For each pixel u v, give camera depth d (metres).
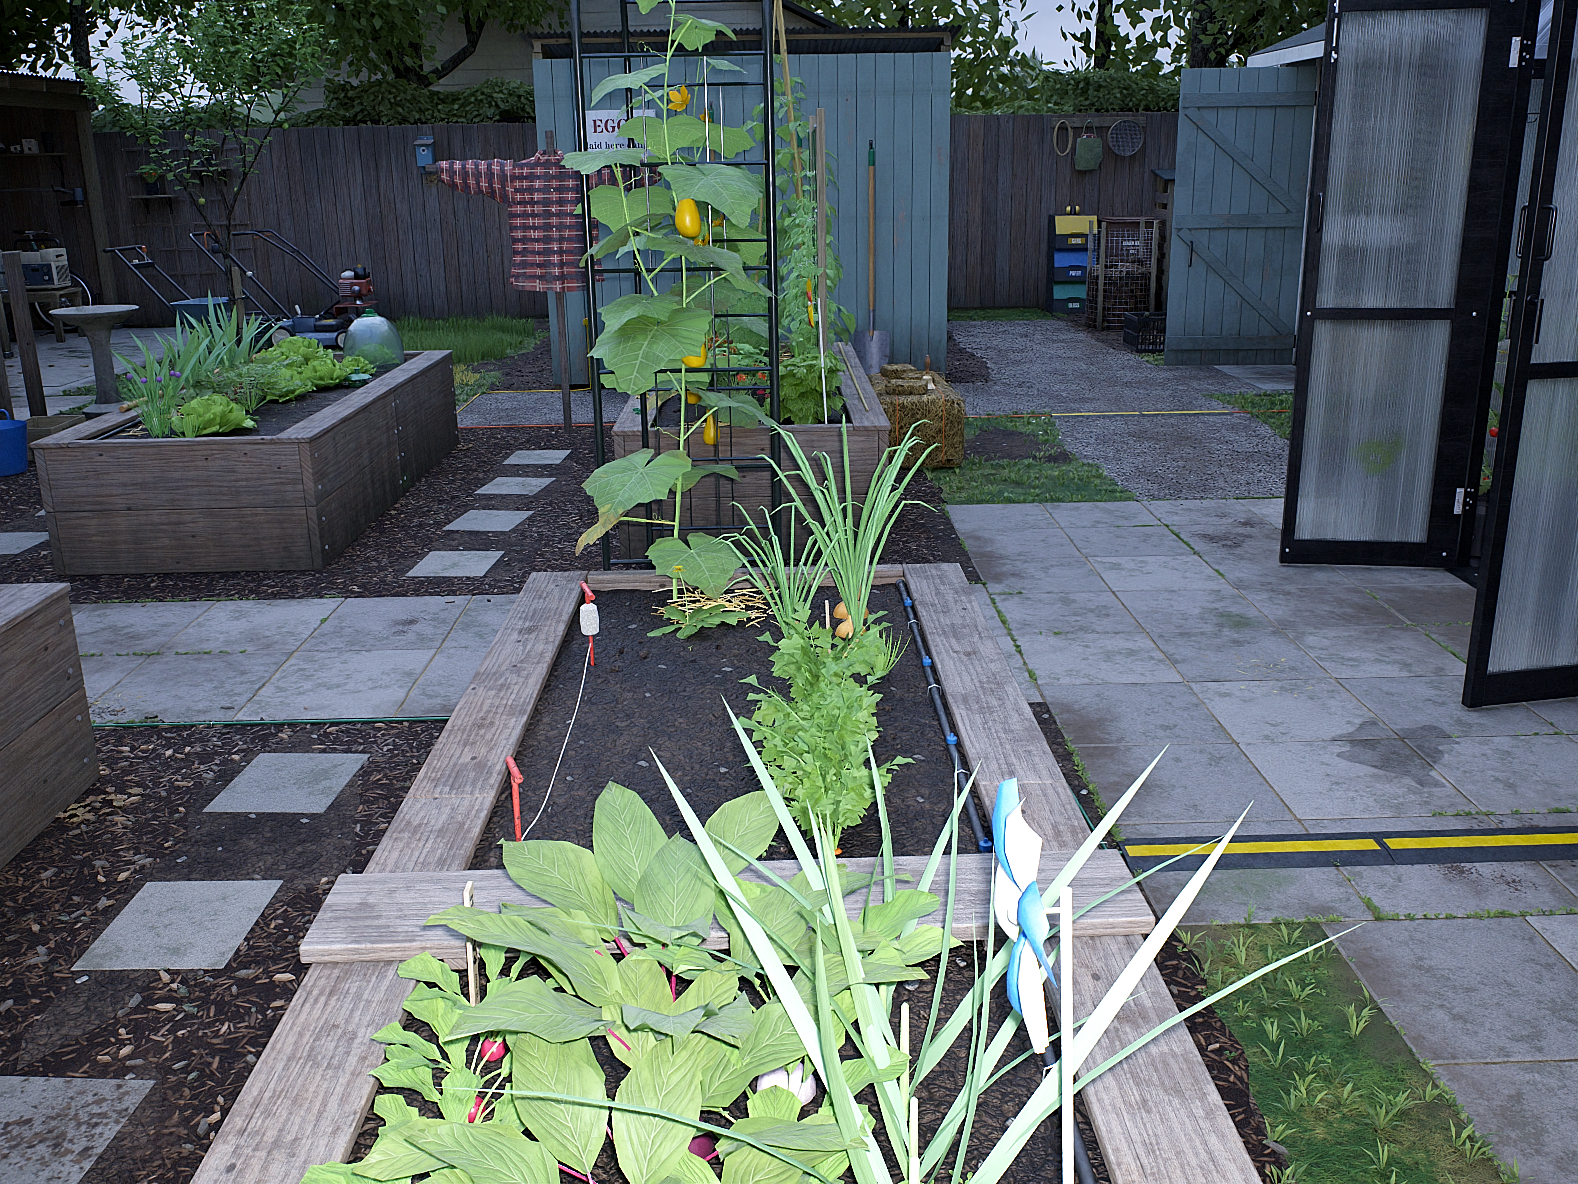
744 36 8.508
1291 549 4.890
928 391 6.599
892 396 6.468
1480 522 4.928
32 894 2.820
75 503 4.994
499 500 6.106
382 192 13.016
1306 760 3.341
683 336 3.082
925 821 2.067
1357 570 4.856
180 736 3.605
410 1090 1.472
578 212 3.359
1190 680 3.868
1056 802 2.033
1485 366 4.647
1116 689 3.809
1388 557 4.848
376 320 13.384
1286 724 3.555
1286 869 2.833
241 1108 1.396
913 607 3.050
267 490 4.994
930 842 1.998
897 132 8.641
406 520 5.788
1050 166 13.069
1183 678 3.896
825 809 1.933
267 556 5.067
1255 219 9.236
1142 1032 1.494
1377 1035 2.293
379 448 5.852
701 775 2.229
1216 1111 1.367
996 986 1.640
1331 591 4.627
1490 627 3.542
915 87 8.565
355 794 3.252
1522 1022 2.317
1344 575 4.807
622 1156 1.146
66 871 2.902
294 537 5.048
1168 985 2.443
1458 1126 2.073
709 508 5.048
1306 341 4.679
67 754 3.204
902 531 5.478
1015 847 0.889
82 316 8.085
